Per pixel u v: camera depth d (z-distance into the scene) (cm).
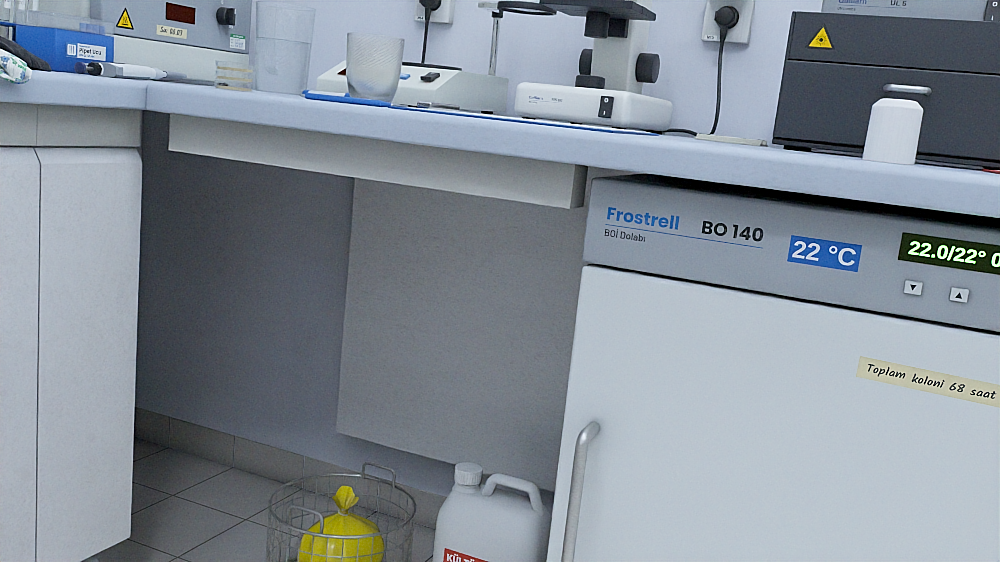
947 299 97.4
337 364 204.2
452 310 179.6
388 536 193.7
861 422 102.5
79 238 130.1
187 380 222.7
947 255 96.8
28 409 127.0
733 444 108.7
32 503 130.4
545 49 175.4
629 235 110.5
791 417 105.6
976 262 95.8
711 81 163.7
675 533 113.0
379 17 189.0
